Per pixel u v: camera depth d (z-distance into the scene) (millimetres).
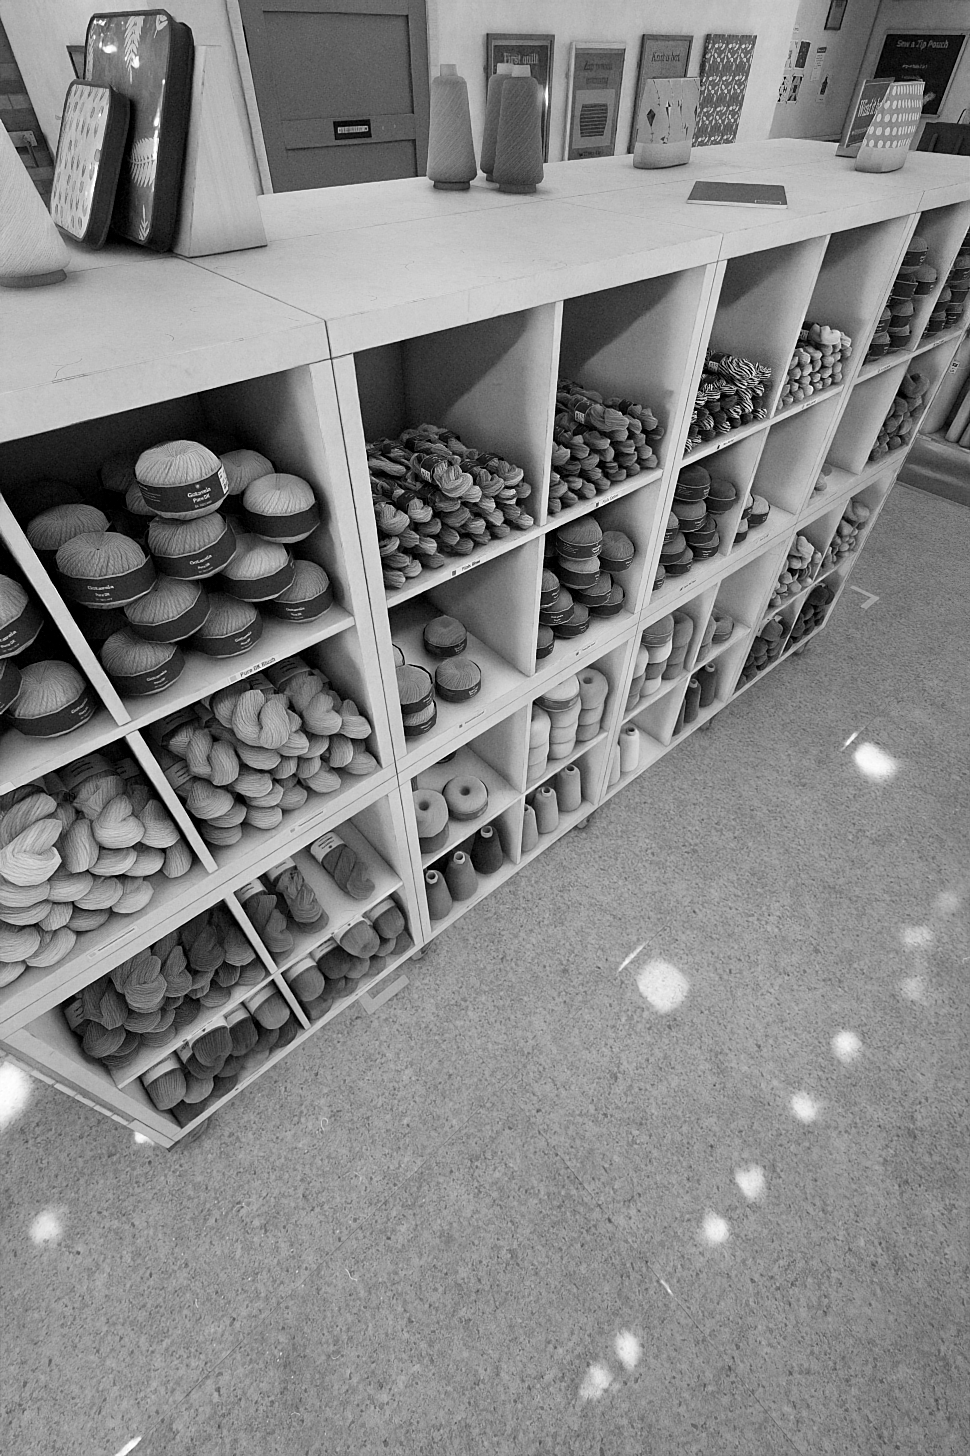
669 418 1206
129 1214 1468
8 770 742
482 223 1043
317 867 1531
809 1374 1297
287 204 1154
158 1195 1493
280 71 2934
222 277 798
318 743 1069
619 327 1193
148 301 724
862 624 2980
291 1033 1560
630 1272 1406
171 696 826
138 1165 1533
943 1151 1563
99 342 626
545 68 3688
